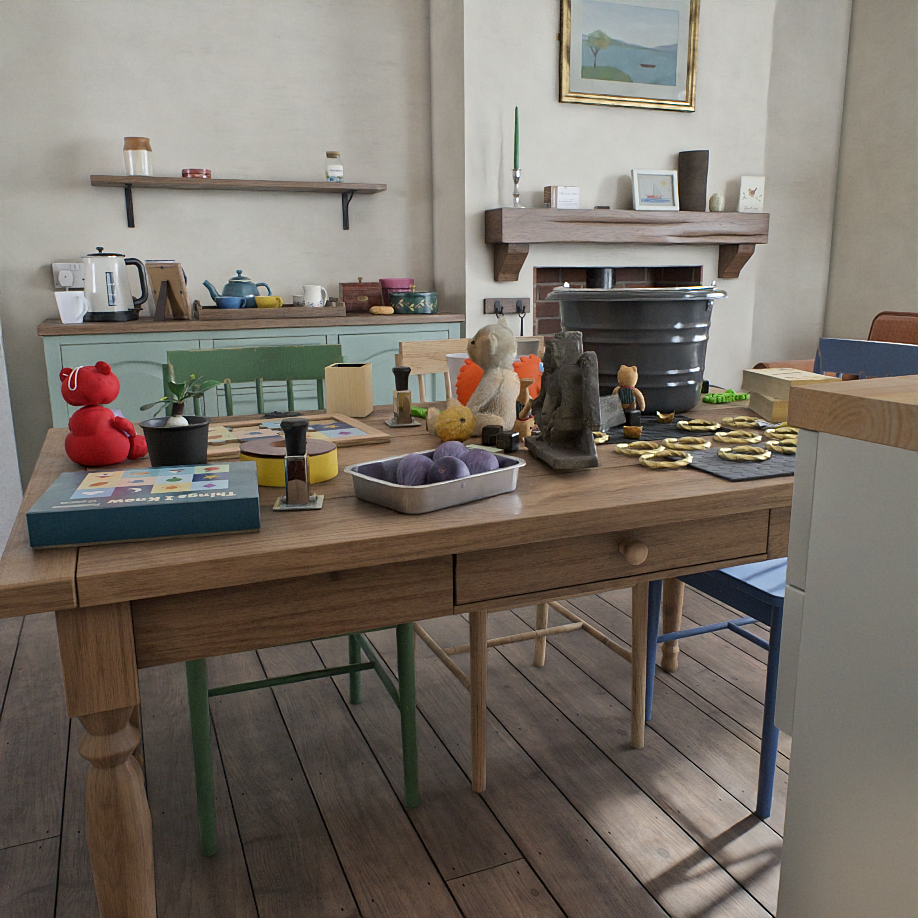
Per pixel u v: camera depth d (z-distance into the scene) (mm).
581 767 1793
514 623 2525
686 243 3385
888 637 728
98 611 873
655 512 1076
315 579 985
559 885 1450
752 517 1222
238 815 1644
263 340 2861
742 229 3470
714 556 1209
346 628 1013
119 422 1281
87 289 2781
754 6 3452
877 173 4009
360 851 1540
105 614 876
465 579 1060
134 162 2866
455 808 1660
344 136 3271
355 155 3302
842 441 750
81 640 873
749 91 3526
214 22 3018
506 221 3065
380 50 3258
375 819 1629
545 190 3193
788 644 833
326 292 3046
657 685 2143
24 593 806
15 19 2790
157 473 1055
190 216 3118
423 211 3452
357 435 1446
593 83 3238
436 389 3140
